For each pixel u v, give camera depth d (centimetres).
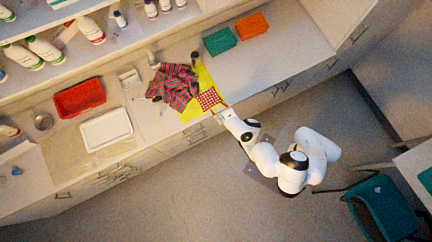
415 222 182.8
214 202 228.8
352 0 137.1
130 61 164.3
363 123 248.7
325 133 246.0
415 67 190.1
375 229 148.8
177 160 238.7
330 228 223.2
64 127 154.4
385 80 221.0
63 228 222.8
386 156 240.2
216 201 229.0
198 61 157.2
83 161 149.0
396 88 214.3
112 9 112.1
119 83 158.5
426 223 224.8
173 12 112.3
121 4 113.3
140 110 157.5
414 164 165.9
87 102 158.4
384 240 144.3
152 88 159.3
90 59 106.0
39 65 102.6
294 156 99.4
